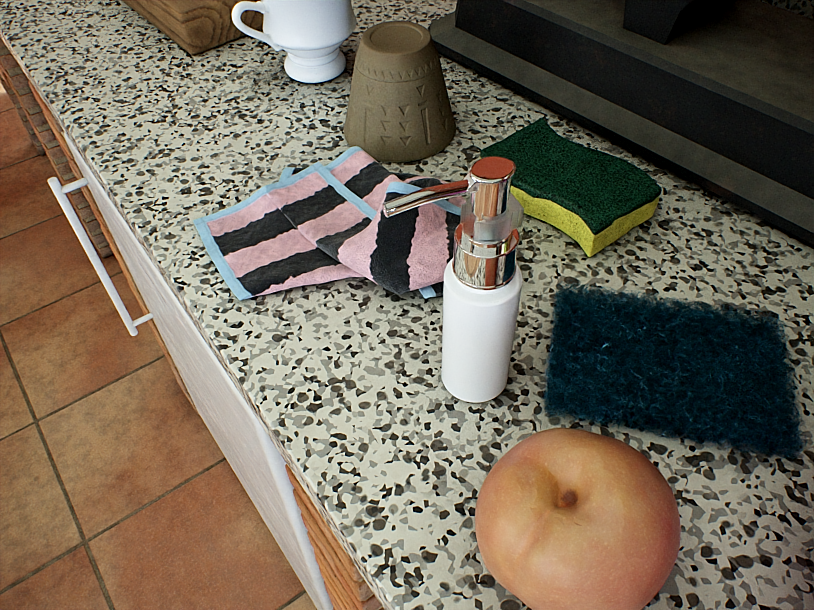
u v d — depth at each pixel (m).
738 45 0.475
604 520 0.237
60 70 0.602
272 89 0.574
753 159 0.445
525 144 0.469
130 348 1.555
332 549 0.527
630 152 0.504
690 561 0.302
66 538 1.257
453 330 0.321
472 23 0.575
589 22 0.502
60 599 1.184
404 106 0.478
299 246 0.436
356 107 0.494
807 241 0.431
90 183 0.865
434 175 0.491
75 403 1.457
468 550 0.307
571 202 0.427
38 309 1.643
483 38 0.573
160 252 0.443
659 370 0.353
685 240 0.440
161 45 0.629
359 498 0.325
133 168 0.504
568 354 0.365
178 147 0.521
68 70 0.602
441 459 0.338
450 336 0.327
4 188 1.959
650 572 0.238
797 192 0.433
